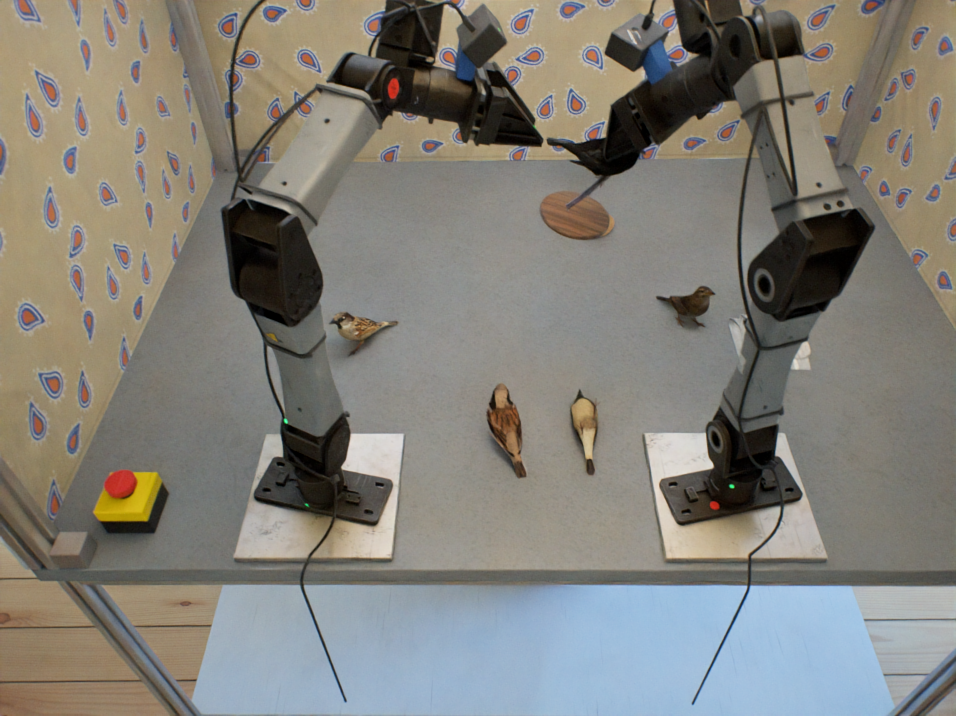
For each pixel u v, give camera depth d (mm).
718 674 1563
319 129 820
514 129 974
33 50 1041
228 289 1436
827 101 1632
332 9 1505
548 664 1583
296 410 964
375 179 1695
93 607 1128
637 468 1129
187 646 1857
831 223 766
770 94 766
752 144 766
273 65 1588
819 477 1112
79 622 1906
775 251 786
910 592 1924
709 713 1509
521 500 1093
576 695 1538
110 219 1247
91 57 1191
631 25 914
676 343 1313
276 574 1031
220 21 1524
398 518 1075
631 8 1497
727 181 1664
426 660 1593
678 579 1028
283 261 773
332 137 811
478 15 904
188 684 1793
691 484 1082
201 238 1551
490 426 1133
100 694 1780
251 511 1075
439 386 1252
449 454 1153
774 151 767
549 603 1678
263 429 1194
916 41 1443
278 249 766
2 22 976
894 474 1114
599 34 1534
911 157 1461
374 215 1597
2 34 976
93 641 1871
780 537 1031
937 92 1375
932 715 1716
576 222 1119
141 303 1355
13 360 995
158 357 1311
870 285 1412
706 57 862
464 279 1444
